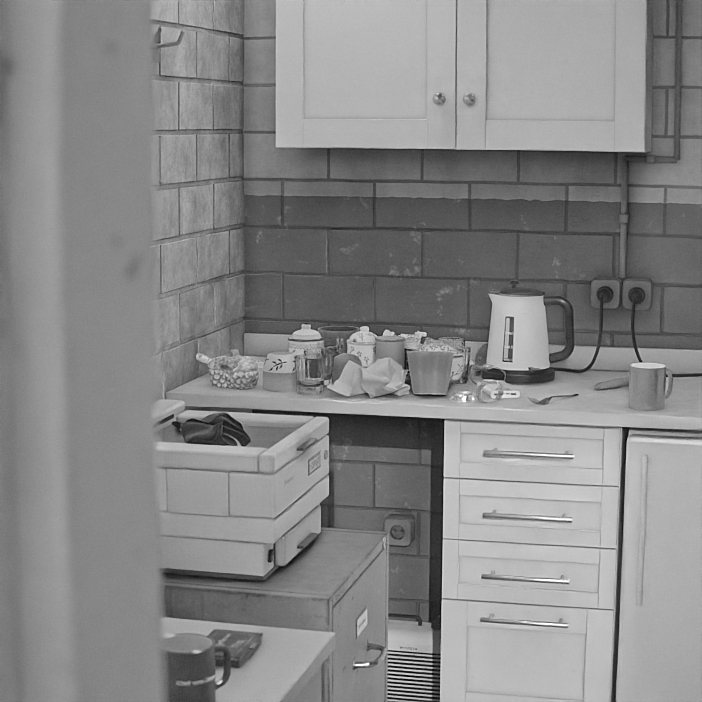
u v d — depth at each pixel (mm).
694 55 3826
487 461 3530
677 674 3444
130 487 548
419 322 4091
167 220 3602
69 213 489
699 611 3412
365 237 4093
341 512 4217
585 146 3647
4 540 494
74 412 499
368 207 4080
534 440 3497
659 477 3393
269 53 4085
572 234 3963
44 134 479
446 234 4041
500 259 4017
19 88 479
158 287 3564
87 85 497
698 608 3412
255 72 4101
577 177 3940
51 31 473
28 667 507
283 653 2282
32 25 475
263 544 2758
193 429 2866
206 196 3862
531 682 3578
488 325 4049
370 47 3743
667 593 3424
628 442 3401
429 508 4156
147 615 568
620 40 3591
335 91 3779
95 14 500
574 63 3633
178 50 3617
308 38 3776
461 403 3500
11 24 476
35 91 477
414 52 3719
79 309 499
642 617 3445
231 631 2328
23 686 508
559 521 3458
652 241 3917
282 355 3643
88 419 510
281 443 2833
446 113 3714
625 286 3895
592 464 3473
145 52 545
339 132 3783
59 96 477
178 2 3612
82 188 497
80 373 502
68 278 490
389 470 4168
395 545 4137
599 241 3949
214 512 2770
